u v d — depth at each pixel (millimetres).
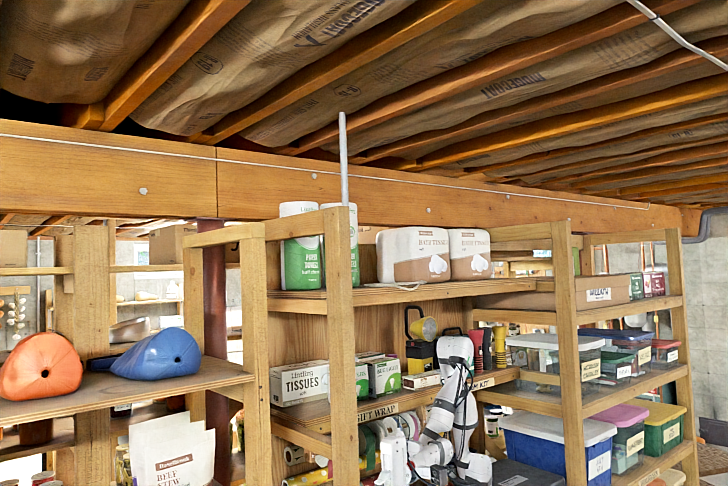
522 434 2215
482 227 2538
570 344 1969
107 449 1519
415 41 1024
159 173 1552
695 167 2444
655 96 1446
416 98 1323
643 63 1106
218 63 1062
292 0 811
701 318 4644
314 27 883
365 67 1145
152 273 5253
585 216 3206
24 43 977
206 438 1205
